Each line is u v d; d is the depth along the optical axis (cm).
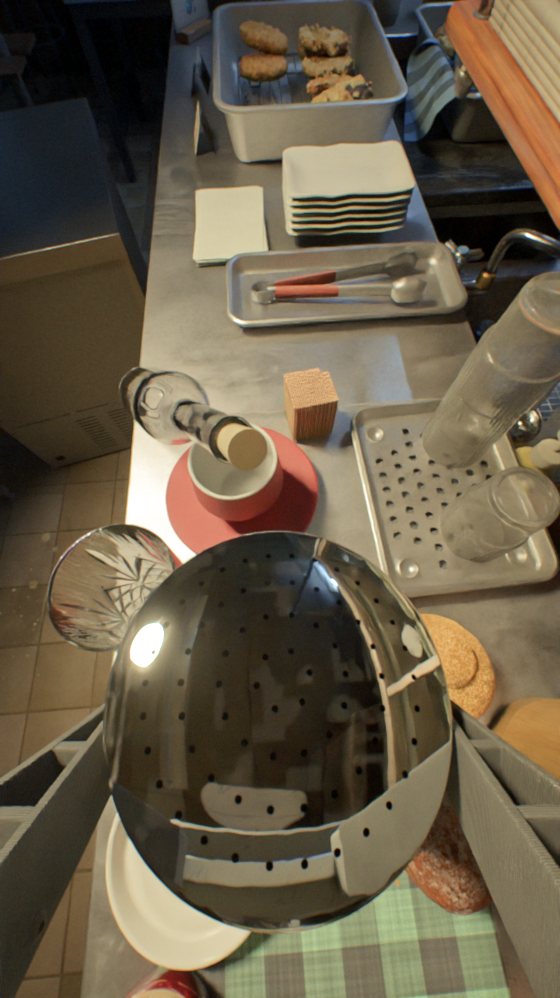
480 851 6.3
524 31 35.4
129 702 6.9
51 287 87.0
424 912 25.8
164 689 7.0
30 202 85.8
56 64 278.9
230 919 5.6
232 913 5.6
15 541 136.9
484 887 20.9
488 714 30.6
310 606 7.9
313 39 65.7
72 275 86.1
